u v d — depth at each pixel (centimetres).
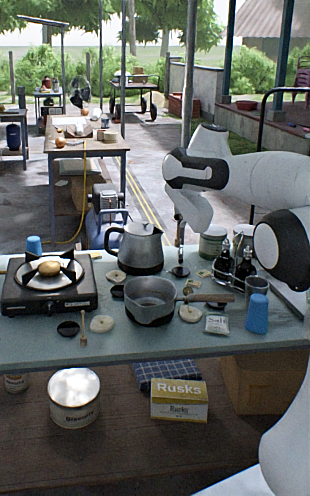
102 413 156.4
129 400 162.0
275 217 62.8
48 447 143.2
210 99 892.9
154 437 146.8
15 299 128.3
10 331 125.3
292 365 151.8
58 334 123.9
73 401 149.4
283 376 150.8
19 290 132.6
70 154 322.9
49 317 131.6
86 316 132.1
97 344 119.7
